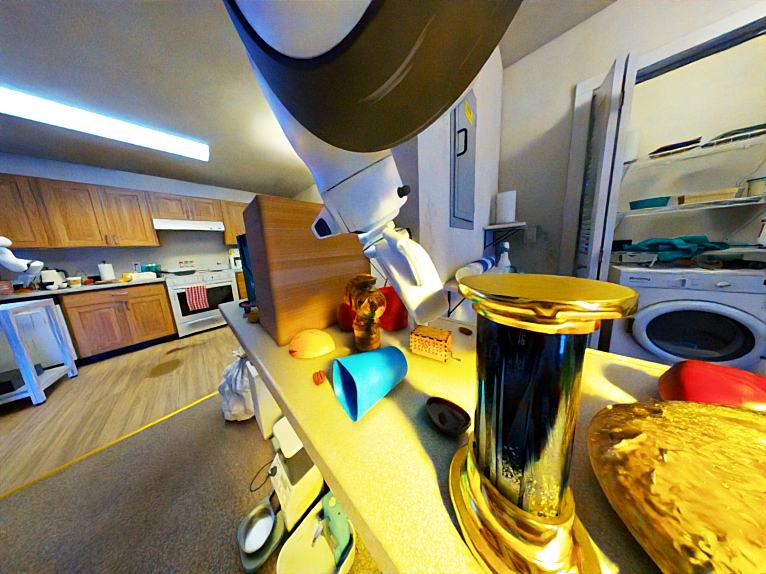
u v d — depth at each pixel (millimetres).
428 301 152
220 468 925
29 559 674
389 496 144
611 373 255
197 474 906
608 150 897
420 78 50
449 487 144
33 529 751
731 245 1130
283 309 388
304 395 252
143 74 1194
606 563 109
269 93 135
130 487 871
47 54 1048
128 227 2273
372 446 181
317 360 331
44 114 1367
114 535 720
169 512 775
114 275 2348
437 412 208
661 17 902
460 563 112
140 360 2009
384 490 148
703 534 91
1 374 1488
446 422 196
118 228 2222
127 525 745
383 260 166
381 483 153
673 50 886
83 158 2071
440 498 141
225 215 2982
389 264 150
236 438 1073
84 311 1931
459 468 151
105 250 2344
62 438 1146
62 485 897
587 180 1138
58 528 750
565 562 100
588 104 1083
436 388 249
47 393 1573
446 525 127
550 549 98
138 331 2207
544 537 97
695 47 857
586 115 1094
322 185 165
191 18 933
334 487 167
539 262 1352
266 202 352
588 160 1125
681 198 1300
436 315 160
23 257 1967
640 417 142
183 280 2447
